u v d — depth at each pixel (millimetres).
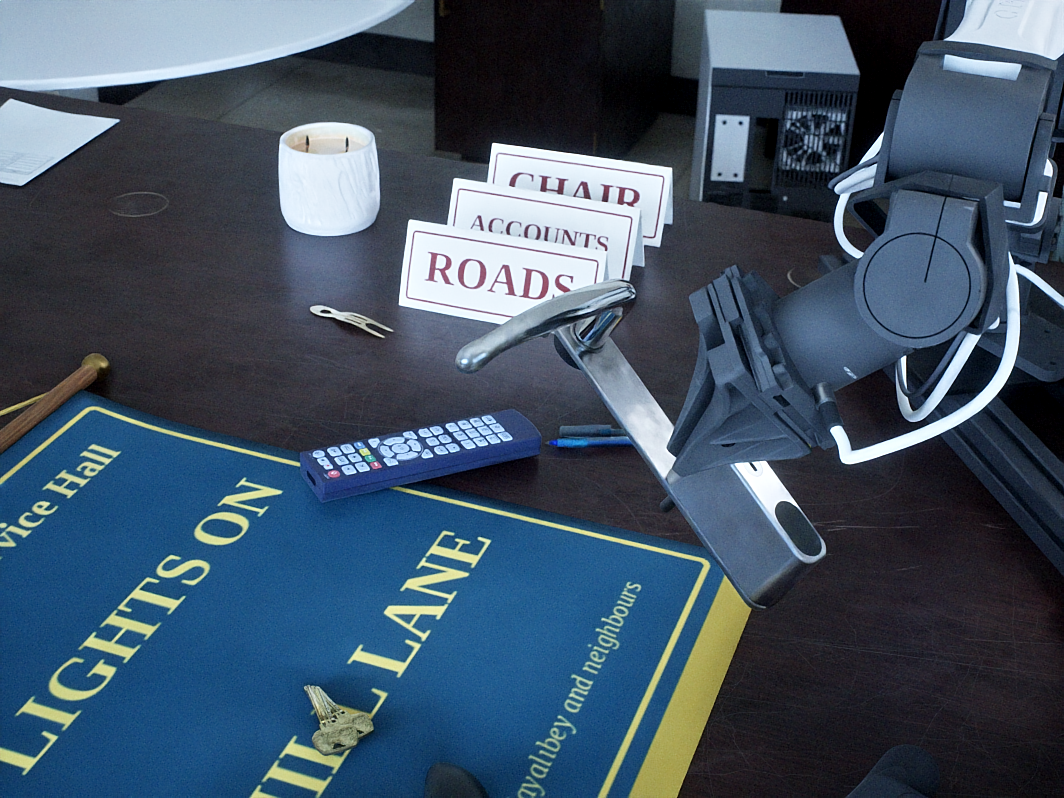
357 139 1566
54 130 1767
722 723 942
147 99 4008
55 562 1062
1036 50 792
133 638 995
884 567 1085
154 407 1246
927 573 1080
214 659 980
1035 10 845
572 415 1252
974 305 688
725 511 875
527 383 1295
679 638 1010
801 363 783
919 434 761
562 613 1030
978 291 687
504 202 1471
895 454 1214
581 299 861
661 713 948
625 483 1168
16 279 1438
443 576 1061
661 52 3804
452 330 1373
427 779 861
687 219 1597
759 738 932
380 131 3849
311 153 1539
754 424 836
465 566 1072
